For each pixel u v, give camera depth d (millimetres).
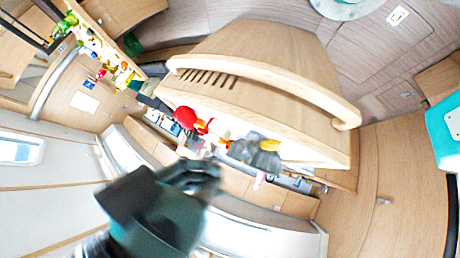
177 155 1042
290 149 227
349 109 79
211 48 279
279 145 187
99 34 177
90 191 323
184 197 50
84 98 653
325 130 133
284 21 330
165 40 829
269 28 313
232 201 907
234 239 520
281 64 206
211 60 154
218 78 230
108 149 900
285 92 176
